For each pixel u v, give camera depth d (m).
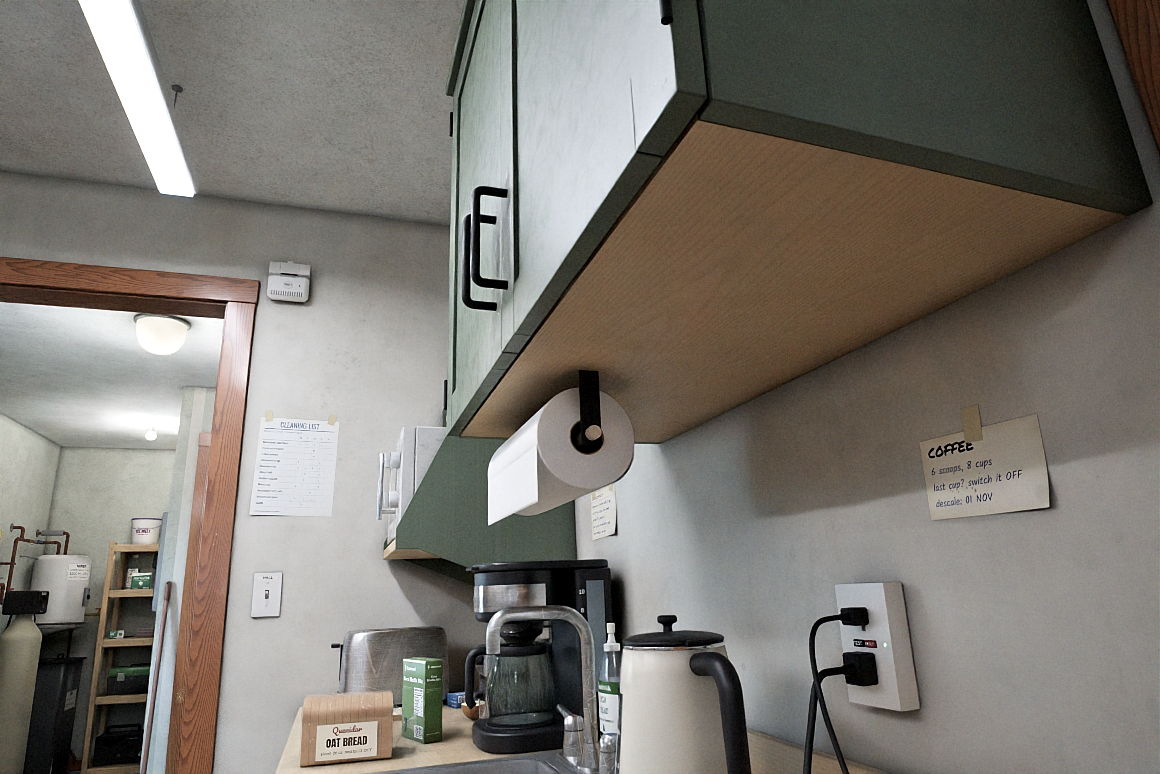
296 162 1.936
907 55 0.421
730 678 0.667
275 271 2.039
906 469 0.681
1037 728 0.533
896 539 0.688
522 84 0.733
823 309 0.641
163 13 1.412
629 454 0.798
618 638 1.358
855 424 0.755
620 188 0.435
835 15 0.408
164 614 3.528
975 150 0.417
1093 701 0.493
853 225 0.488
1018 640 0.554
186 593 3.610
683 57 0.358
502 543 1.574
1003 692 0.564
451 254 1.171
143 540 5.028
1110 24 0.507
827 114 0.380
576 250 0.513
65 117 1.699
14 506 4.534
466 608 1.993
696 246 0.510
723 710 0.660
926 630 0.645
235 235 2.069
